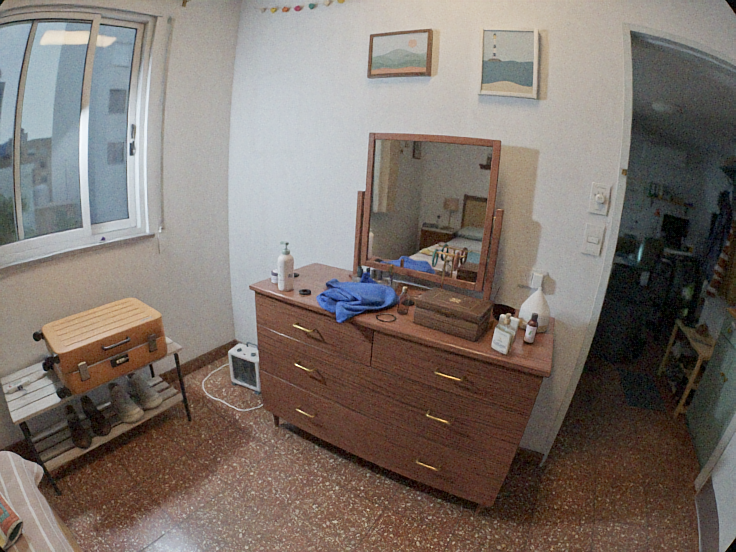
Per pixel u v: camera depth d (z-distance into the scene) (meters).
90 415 1.290
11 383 0.982
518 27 1.110
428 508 1.285
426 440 1.219
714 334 1.782
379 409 1.291
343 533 1.150
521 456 1.521
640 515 1.061
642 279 4.604
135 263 1.642
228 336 2.362
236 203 2.097
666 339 2.875
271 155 1.871
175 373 1.979
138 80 1.436
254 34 1.741
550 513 1.199
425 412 1.191
